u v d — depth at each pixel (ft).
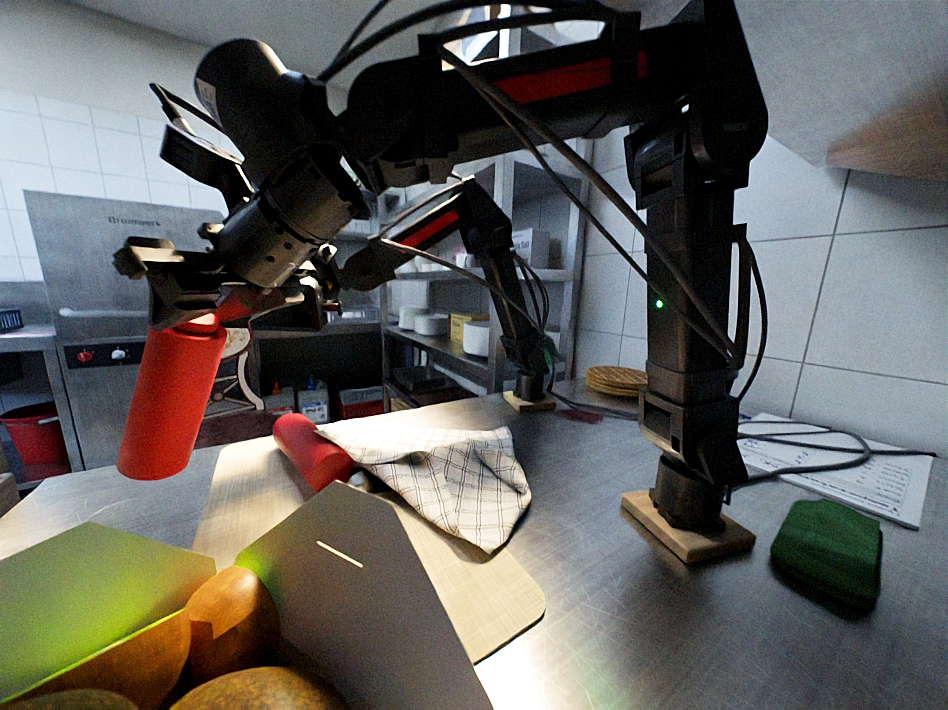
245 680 0.423
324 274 1.579
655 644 0.782
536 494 1.340
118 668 0.399
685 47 0.769
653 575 0.971
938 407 1.714
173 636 0.455
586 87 0.758
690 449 0.990
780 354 2.237
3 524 1.118
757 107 0.769
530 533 1.127
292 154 0.683
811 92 1.224
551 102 0.751
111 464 5.137
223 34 6.294
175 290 0.690
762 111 0.773
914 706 0.675
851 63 1.066
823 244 2.022
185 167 0.783
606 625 0.824
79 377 4.776
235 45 0.642
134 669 0.407
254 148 0.680
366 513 0.530
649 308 1.049
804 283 2.108
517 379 2.332
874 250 1.853
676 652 0.766
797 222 2.113
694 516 1.072
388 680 0.483
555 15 0.689
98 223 4.606
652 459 1.636
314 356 8.735
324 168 0.723
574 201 0.783
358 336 9.244
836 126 1.469
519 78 0.734
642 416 1.148
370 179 0.779
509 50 2.672
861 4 0.848
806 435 1.905
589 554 1.043
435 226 1.766
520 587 0.913
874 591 0.874
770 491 1.394
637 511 1.199
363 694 0.498
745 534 1.074
